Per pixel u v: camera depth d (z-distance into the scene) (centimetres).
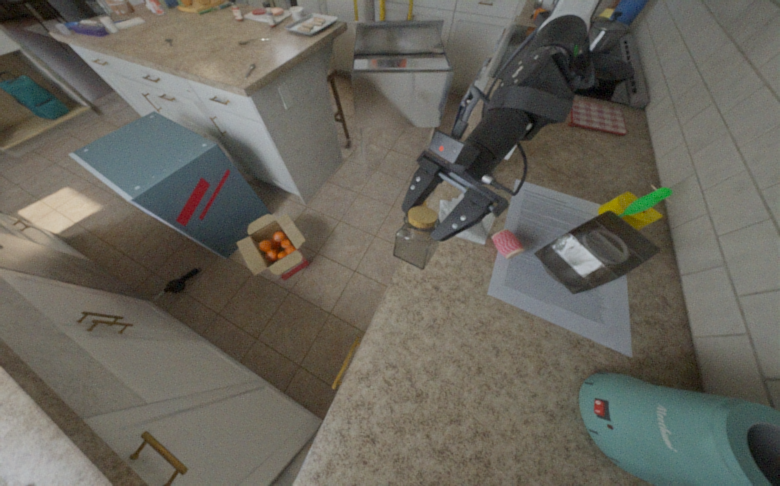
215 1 155.0
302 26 131.9
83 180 195.9
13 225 127.1
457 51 222.8
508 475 34.6
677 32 84.9
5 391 40.9
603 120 80.2
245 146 145.4
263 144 133.1
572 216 59.6
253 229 137.2
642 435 29.9
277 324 132.1
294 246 136.3
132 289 130.6
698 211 52.3
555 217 59.5
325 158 177.6
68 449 36.7
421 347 43.9
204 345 111.3
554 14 25.9
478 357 42.9
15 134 210.0
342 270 149.3
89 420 43.2
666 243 55.1
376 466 35.3
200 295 141.7
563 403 39.1
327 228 166.8
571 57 24.6
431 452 36.0
